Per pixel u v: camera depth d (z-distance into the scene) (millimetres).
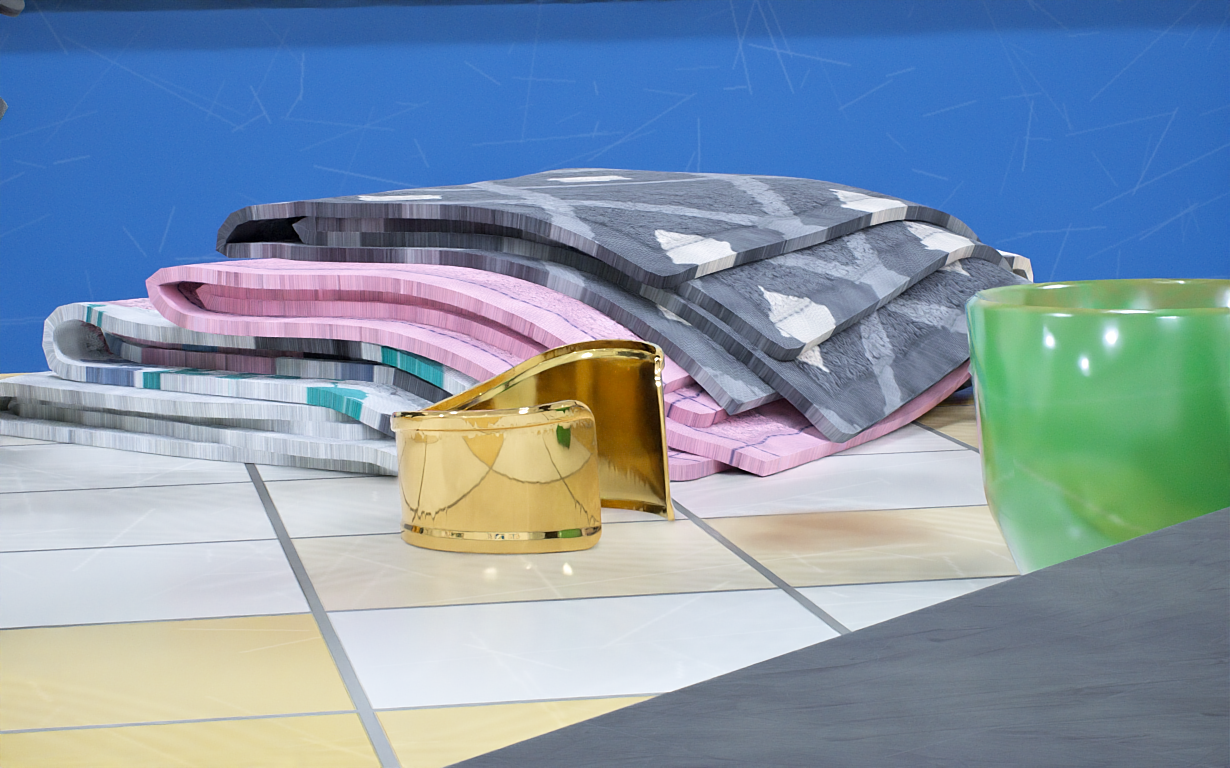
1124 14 1605
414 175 1551
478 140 1555
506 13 1551
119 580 607
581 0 1557
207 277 782
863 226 837
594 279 771
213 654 533
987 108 1597
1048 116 1603
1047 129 1604
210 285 789
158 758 458
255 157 1537
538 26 1554
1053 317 509
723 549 628
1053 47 1600
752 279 783
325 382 767
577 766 288
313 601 580
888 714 307
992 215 1603
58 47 1516
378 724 477
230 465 763
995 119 1599
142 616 569
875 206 846
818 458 754
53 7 1513
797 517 666
